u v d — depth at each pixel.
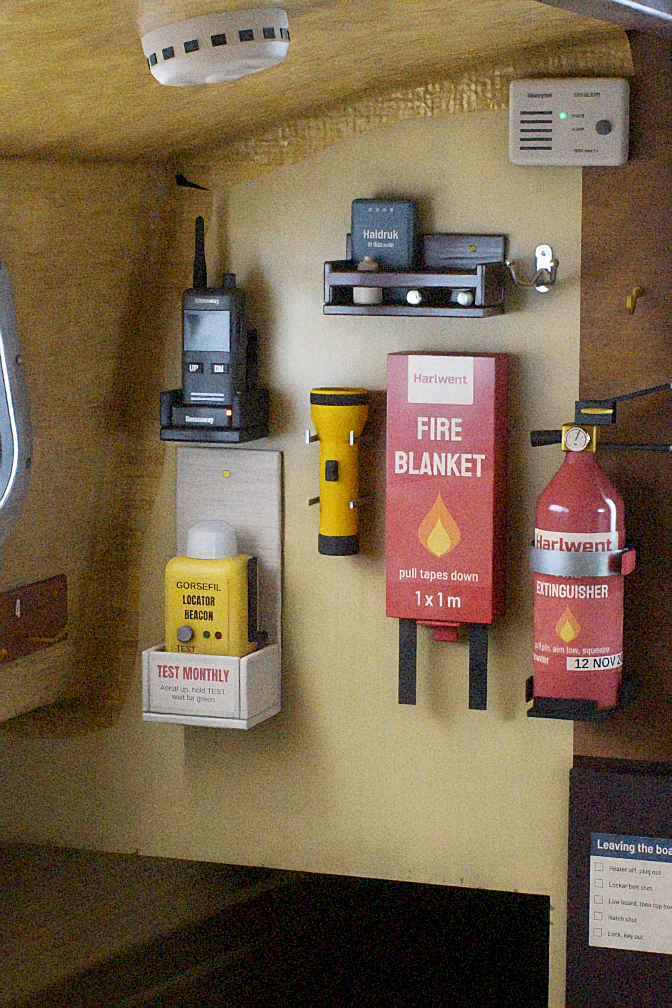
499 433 2.313
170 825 2.508
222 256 2.418
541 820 2.377
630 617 2.324
